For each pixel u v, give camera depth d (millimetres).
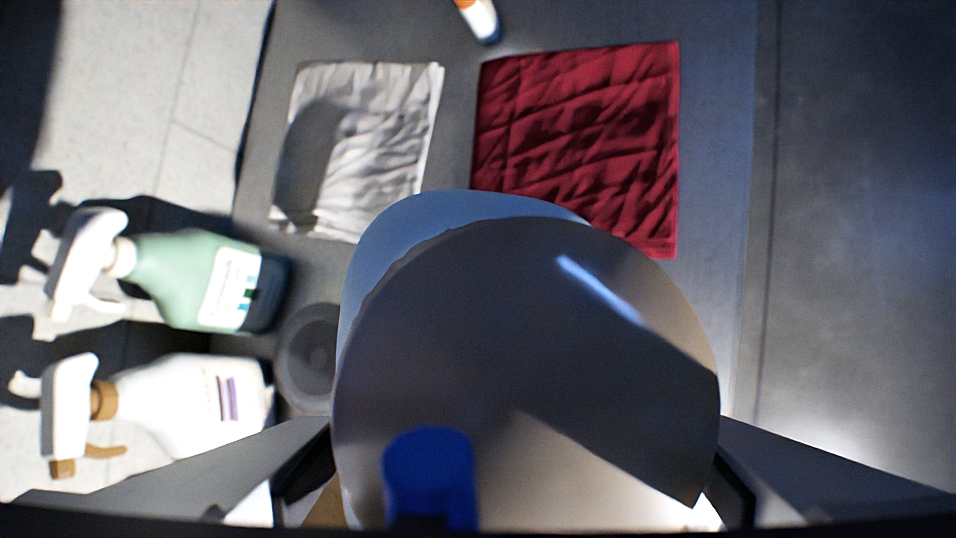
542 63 563
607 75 547
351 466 77
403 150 628
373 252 148
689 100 530
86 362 444
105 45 526
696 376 81
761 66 1367
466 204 150
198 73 640
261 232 688
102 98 532
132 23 551
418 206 150
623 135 543
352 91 654
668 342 81
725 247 501
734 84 517
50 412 410
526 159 575
